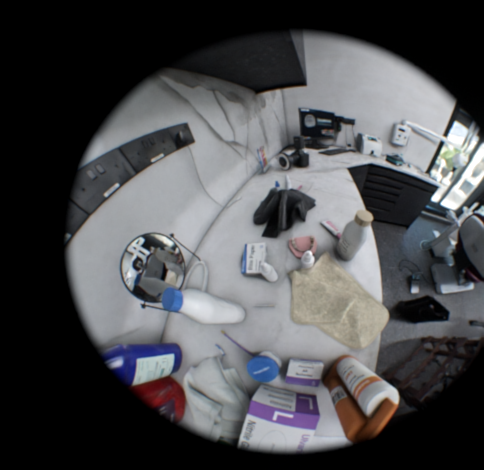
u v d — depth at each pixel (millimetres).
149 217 186
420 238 1282
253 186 596
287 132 1161
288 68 162
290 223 362
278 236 374
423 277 937
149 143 112
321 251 329
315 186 534
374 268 277
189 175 284
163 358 100
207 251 368
